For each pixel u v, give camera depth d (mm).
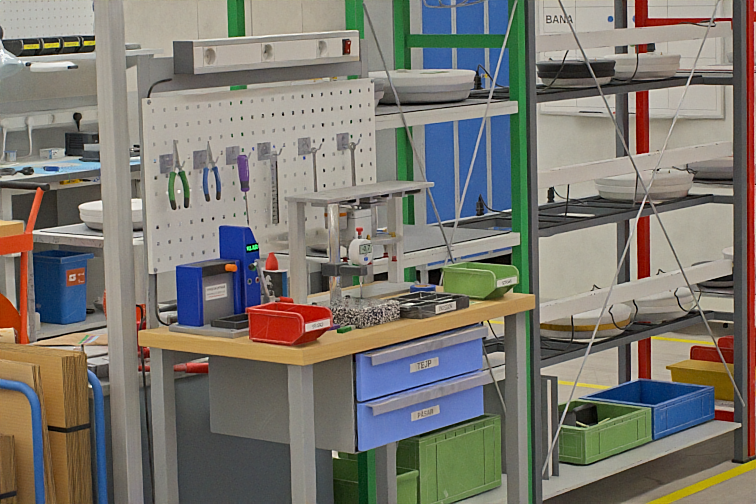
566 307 6623
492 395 6818
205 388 5446
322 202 5213
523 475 5472
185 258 5106
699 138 9863
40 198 7423
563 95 6740
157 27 10526
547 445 6711
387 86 6132
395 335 4985
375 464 6163
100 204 7883
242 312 5096
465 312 5197
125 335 5083
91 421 5151
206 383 5448
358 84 5577
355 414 4956
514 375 5430
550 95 6683
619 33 6766
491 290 5327
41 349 5109
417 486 6160
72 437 5027
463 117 6087
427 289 5462
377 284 5599
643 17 7593
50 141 10017
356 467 6208
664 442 7210
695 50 9808
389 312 5061
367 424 4943
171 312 5885
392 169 11568
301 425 4777
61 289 9568
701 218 9905
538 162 10420
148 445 5203
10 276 8896
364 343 4896
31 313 7890
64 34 9950
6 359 5106
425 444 6159
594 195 7515
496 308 5298
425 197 11472
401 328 5002
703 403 7460
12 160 9557
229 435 5528
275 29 11211
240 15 5942
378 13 11503
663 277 7068
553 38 6478
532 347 6433
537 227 6405
